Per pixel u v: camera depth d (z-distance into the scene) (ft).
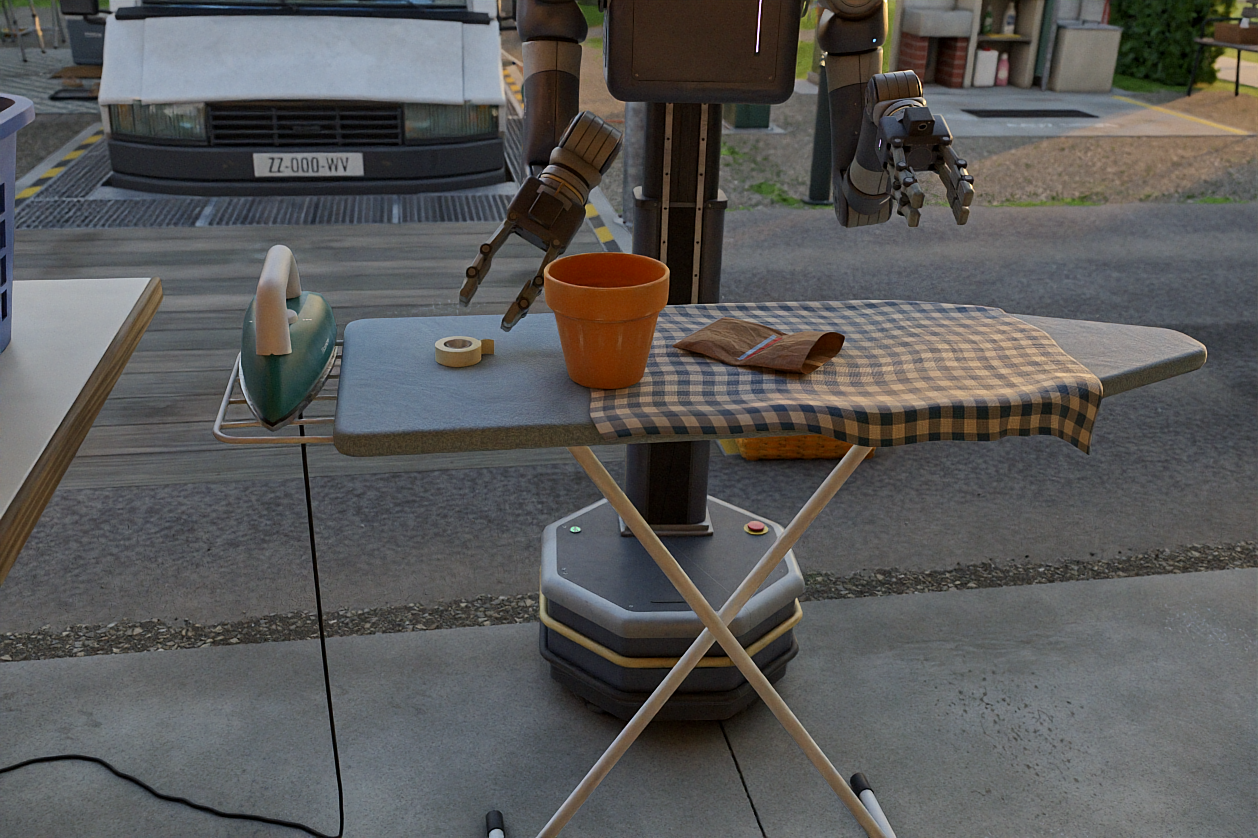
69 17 31.576
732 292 15.245
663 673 6.903
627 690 6.938
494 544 9.159
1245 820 6.581
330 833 6.283
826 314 5.357
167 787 6.566
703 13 5.743
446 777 6.708
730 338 4.907
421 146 19.643
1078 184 21.938
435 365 4.644
